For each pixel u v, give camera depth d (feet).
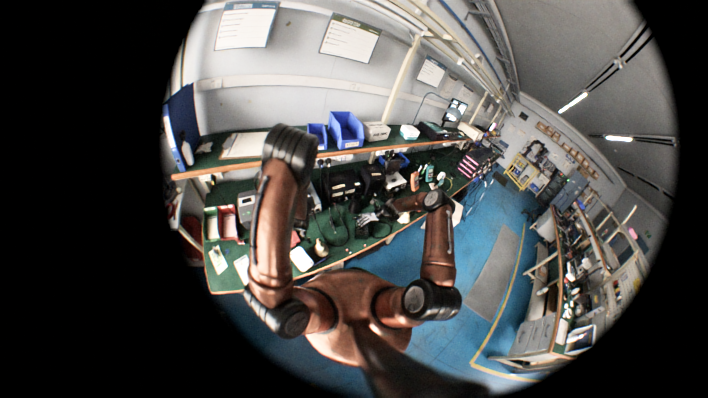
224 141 0.960
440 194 1.560
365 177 3.124
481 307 3.060
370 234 2.552
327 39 1.670
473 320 2.563
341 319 0.560
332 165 3.795
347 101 3.058
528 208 10.958
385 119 3.730
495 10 3.731
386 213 2.247
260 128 1.702
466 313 2.826
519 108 15.562
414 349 1.454
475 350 1.385
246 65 0.997
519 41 5.534
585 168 9.765
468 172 5.947
